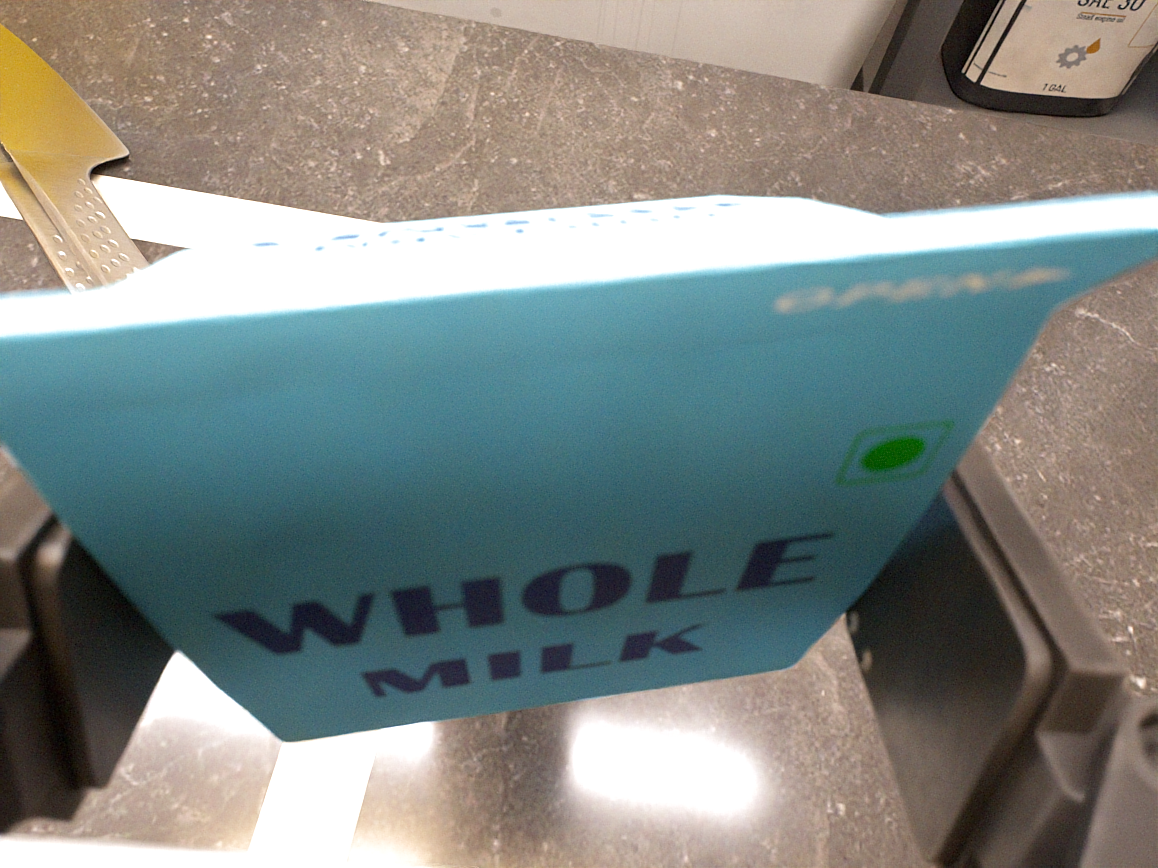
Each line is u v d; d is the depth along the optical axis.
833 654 0.436
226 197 0.532
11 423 0.066
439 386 0.070
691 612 0.115
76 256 0.485
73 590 0.079
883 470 0.092
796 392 0.078
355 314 0.051
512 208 0.547
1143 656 0.449
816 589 0.116
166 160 0.541
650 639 0.123
